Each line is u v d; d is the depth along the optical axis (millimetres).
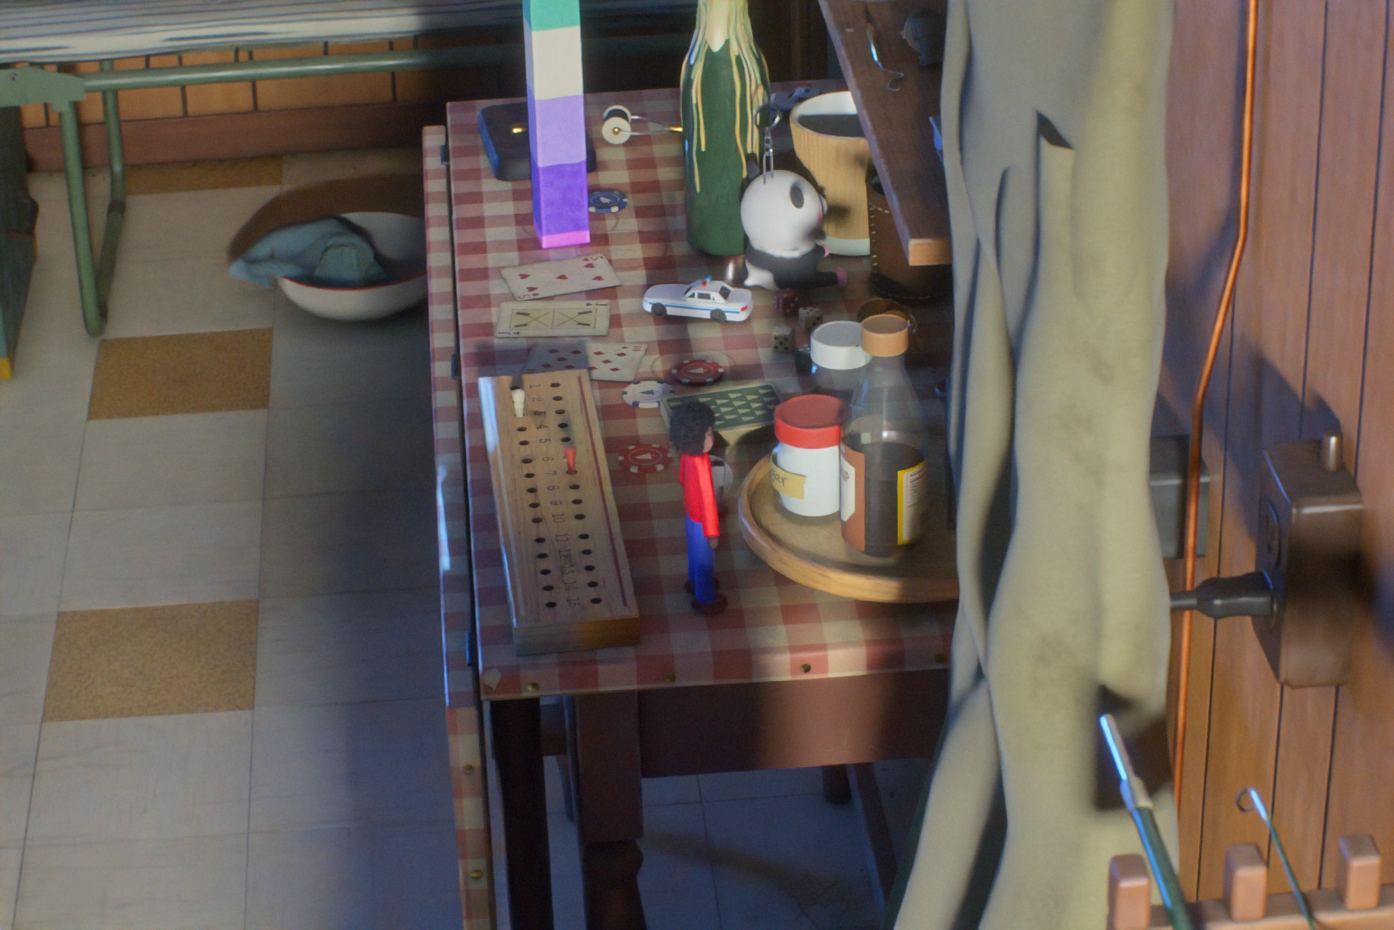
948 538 2242
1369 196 1550
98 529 3829
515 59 4011
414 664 3555
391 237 4413
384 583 3706
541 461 2362
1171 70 1968
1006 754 1447
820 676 2185
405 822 3296
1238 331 1843
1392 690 1566
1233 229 1838
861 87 2266
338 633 3614
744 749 2304
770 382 2480
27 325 4308
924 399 2481
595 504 2306
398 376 4148
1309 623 1631
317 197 4638
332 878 3214
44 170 4749
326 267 4295
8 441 4026
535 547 2256
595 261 2705
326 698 3500
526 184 2846
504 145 2877
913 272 2602
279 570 3736
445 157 2957
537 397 2448
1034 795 1443
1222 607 1648
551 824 3287
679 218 2776
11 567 3756
